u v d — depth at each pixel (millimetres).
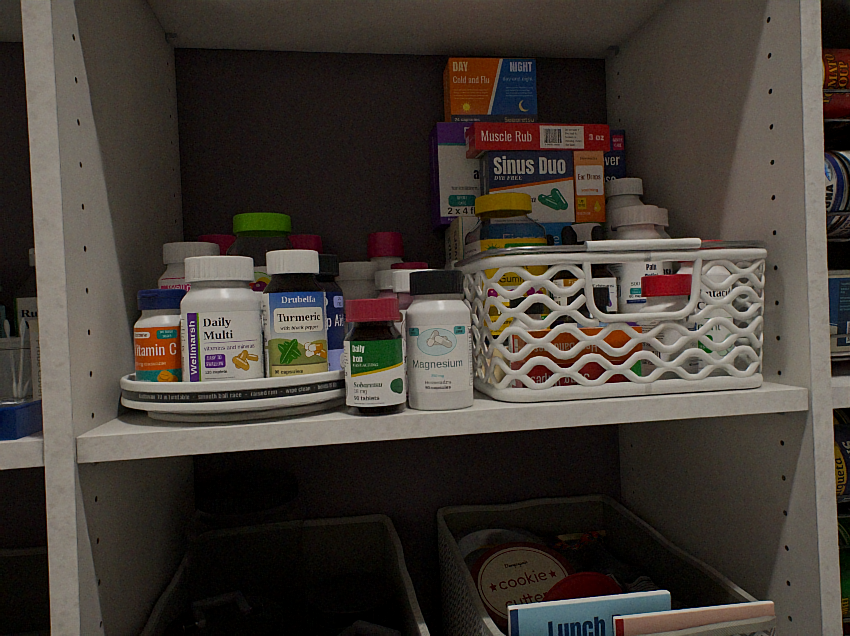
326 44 781
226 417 466
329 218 807
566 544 795
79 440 433
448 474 832
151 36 675
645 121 764
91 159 484
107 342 501
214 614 602
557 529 839
